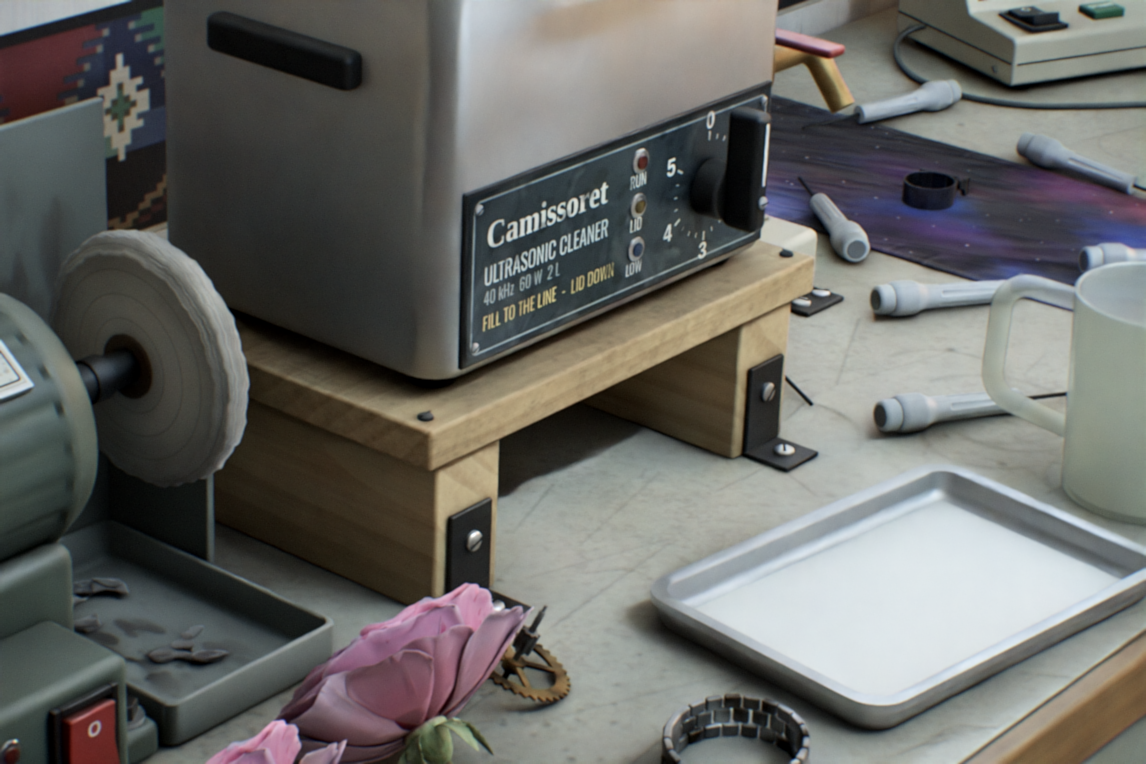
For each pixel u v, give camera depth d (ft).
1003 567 4.128
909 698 3.700
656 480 4.373
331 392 3.902
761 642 3.898
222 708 3.655
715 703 3.669
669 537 4.201
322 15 3.779
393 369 3.899
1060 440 4.565
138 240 3.588
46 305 3.836
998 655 3.819
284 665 3.729
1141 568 4.105
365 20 3.732
